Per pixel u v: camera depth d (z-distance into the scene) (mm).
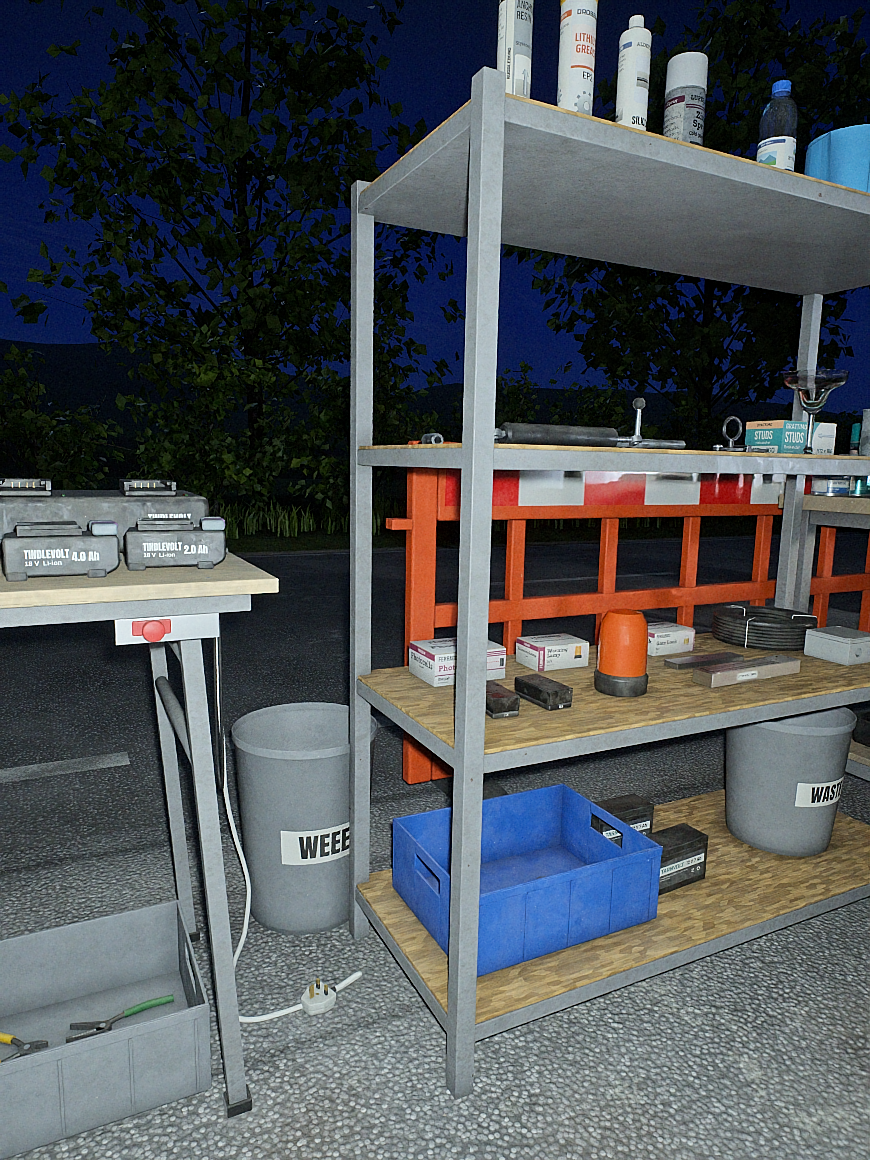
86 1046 1046
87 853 1825
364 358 1343
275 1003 1335
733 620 1736
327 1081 1170
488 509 1009
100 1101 1068
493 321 970
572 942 1307
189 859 1808
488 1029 1149
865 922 1612
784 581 1936
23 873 1733
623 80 1178
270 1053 1223
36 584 864
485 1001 1180
